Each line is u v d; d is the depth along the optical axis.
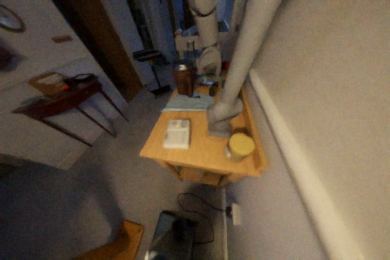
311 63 0.193
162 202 0.913
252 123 0.356
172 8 3.516
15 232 0.893
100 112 1.576
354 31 0.137
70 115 1.237
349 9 0.144
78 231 0.847
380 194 0.106
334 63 0.156
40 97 0.900
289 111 0.235
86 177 1.154
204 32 0.308
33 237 0.856
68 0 1.556
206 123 0.447
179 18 4.051
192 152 0.362
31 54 0.936
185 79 0.515
